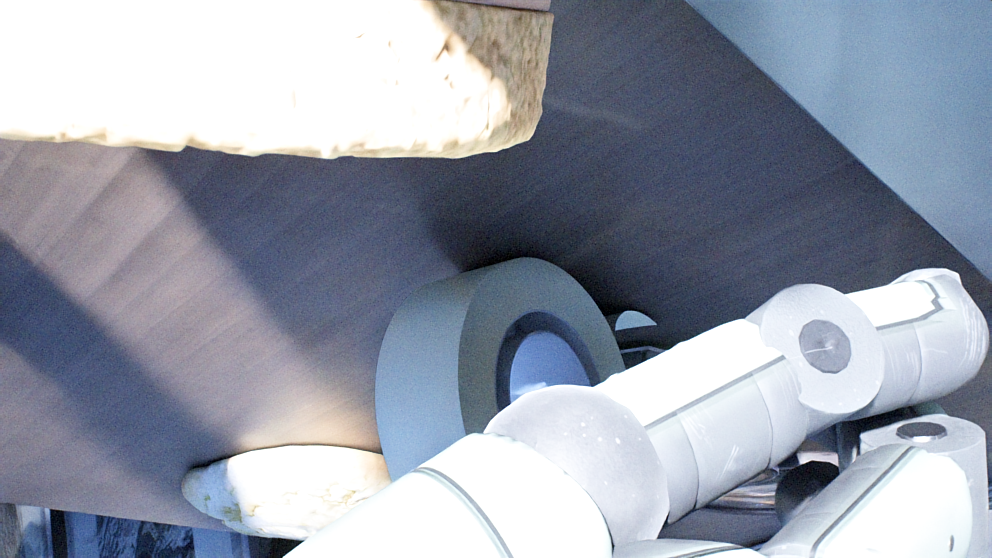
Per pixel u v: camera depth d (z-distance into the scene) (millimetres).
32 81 76
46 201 233
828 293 161
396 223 238
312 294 272
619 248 246
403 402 229
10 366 322
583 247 246
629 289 265
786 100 194
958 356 166
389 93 87
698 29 177
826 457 358
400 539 126
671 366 150
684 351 153
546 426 141
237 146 82
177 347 306
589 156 212
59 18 75
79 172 222
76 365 320
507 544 127
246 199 230
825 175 216
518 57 97
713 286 263
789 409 153
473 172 218
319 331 293
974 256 185
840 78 141
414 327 235
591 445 140
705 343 154
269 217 237
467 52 91
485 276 235
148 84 78
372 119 86
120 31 77
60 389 340
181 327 293
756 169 215
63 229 244
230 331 295
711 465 147
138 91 78
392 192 226
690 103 195
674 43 180
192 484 410
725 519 471
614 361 262
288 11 81
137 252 253
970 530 166
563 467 138
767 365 153
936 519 156
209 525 502
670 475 144
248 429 372
